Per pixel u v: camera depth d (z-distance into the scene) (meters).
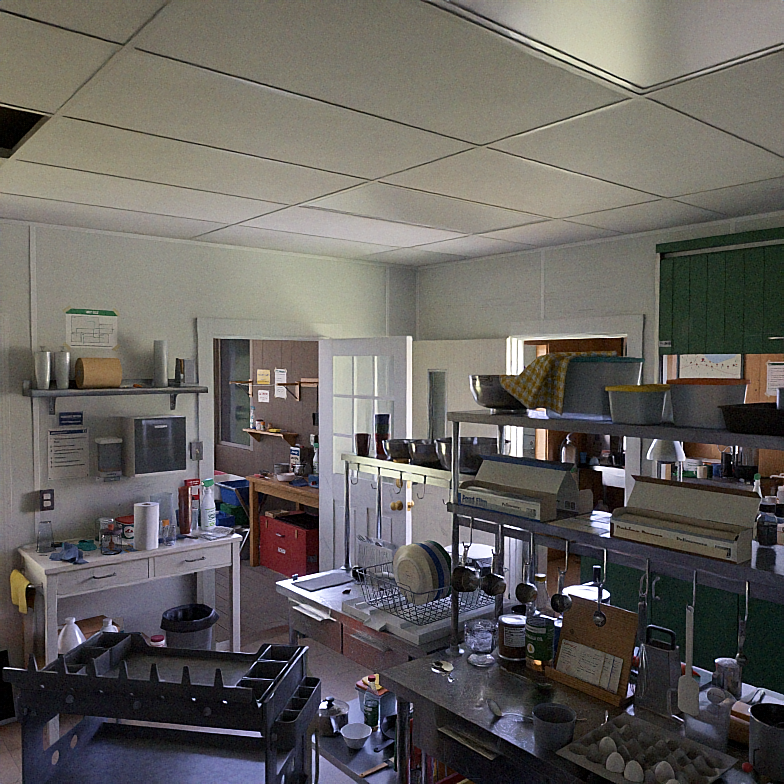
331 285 5.057
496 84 1.939
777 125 2.268
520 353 4.883
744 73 1.863
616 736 1.775
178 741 2.123
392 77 1.893
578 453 6.959
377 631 2.588
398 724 2.215
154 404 4.274
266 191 3.148
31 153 2.584
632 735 1.801
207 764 2.002
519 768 1.801
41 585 3.480
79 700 1.787
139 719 1.786
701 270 3.769
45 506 3.864
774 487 5.869
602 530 1.956
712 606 3.209
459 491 2.327
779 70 1.844
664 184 3.014
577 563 6.624
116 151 2.558
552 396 2.047
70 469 3.980
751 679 3.084
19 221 3.778
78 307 3.983
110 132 2.348
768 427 1.575
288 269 4.831
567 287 4.489
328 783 3.144
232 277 4.571
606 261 4.269
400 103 2.082
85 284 4.003
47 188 3.101
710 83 1.930
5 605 3.782
